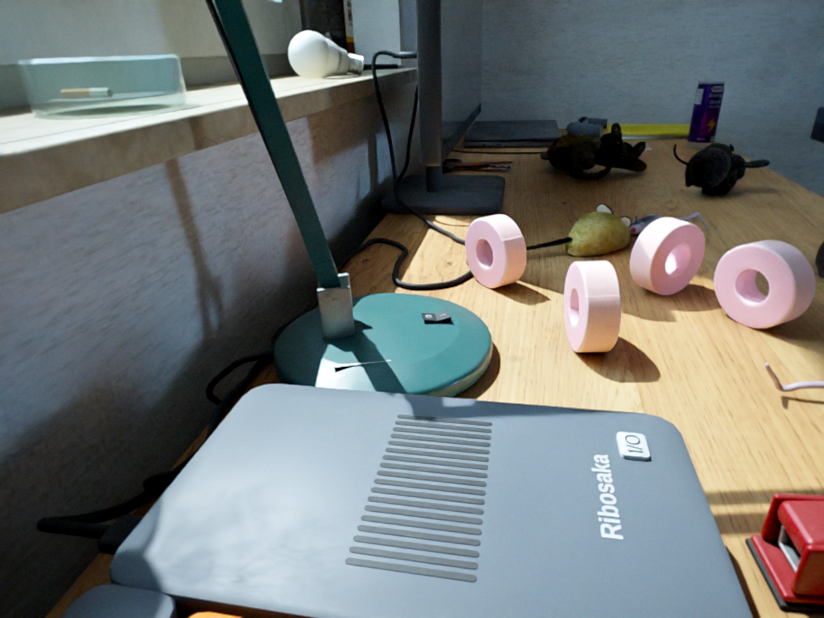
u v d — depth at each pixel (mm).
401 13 1046
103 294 332
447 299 524
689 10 1391
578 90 1518
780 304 423
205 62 766
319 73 746
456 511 211
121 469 355
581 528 202
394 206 798
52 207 292
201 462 242
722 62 1426
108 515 277
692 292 518
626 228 633
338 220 749
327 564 192
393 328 413
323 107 591
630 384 384
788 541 245
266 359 417
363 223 868
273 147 350
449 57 616
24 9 467
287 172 357
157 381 386
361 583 184
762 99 1445
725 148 982
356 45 1065
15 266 273
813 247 615
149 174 367
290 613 177
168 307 394
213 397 427
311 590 183
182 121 350
